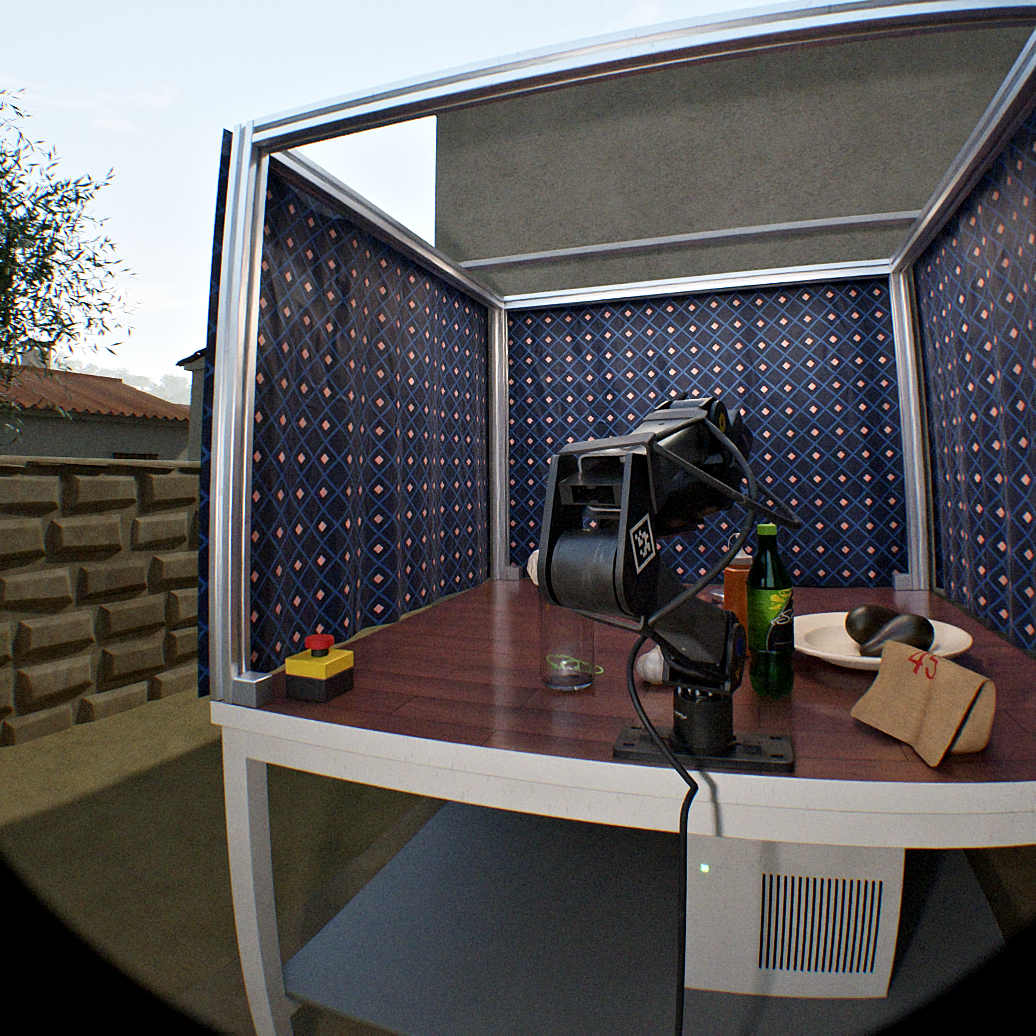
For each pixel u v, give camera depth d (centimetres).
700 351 172.2
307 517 106.4
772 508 162.4
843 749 63.4
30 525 218.7
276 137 86.8
